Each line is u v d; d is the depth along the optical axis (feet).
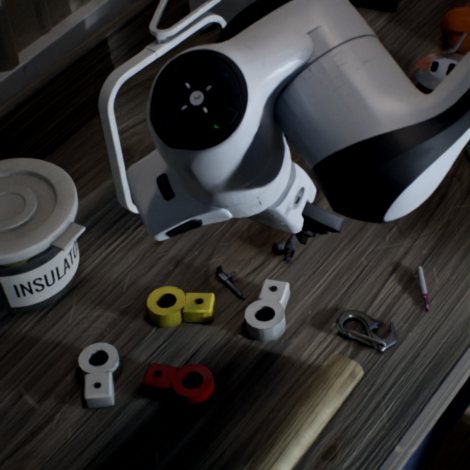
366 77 2.567
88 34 4.832
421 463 4.233
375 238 4.222
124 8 4.963
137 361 3.901
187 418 3.711
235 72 2.487
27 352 3.971
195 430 3.674
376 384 3.743
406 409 3.660
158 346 3.941
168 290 4.035
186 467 3.574
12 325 4.068
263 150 2.650
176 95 2.513
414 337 3.870
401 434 3.592
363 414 3.662
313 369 3.812
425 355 3.811
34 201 4.019
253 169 2.678
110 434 3.690
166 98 2.521
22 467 3.622
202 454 3.605
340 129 2.555
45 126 4.643
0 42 4.441
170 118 2.515
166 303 4.064
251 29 2.608
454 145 2.575
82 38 4.810
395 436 3.589
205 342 3.936
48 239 3.874
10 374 3.905
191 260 4.223
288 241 4.203
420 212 4.299
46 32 4.701
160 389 3.749
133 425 3.709
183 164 2.573
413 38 5.100
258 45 2.553
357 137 2.539
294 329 3.944
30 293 4.031
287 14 2.611
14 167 4.154
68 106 4.715
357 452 3.559
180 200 2.960
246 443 3.621
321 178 2.629
